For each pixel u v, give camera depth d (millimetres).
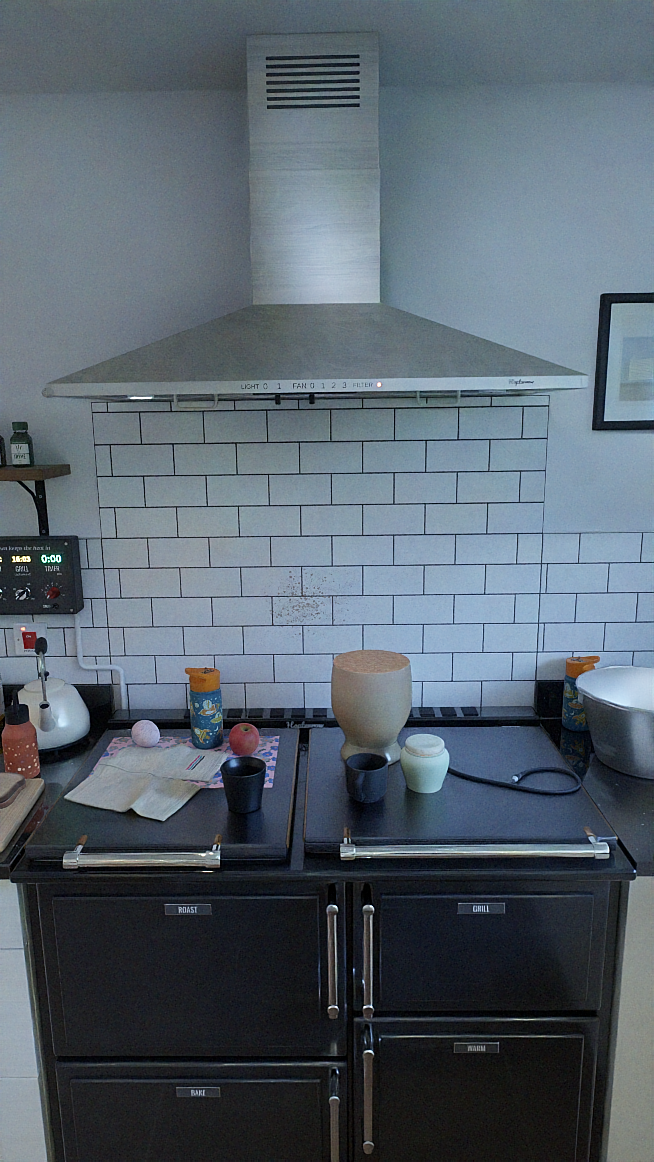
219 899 1351
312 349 1425
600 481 1852
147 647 1948
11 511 1888
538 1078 1422
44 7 1337
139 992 1394
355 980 1393
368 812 1443
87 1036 1416
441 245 1743
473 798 1491
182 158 1711
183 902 1353
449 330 1460
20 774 1597
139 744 1726
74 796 1510
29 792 1568
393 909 1350
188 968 1382
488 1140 1454
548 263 1748
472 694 1963
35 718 1764
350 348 1425
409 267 1754
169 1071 1440
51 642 1949
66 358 1808
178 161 1713
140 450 1842
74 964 1384
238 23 1401
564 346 1786
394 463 1840
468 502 1858
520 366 1375
